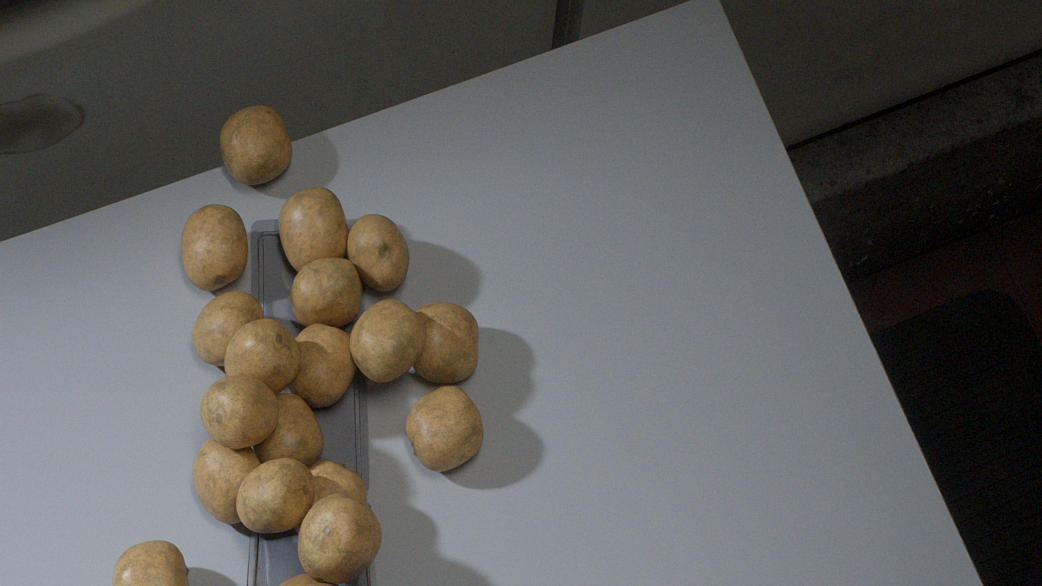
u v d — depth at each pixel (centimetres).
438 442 137.6
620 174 149.5
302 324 143.3
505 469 140.8
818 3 200.8
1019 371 231.8
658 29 154.1
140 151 179.8
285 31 174.7
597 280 146.2
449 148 150.4
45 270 146.8
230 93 178.3
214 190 149.2
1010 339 233.3
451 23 182.1
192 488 140.4
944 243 237.3
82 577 138.0
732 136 150.6
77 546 138.8
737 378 143.3
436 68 186.2
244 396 133.6
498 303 145.6
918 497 139.8
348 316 142.3
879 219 227.2
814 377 143.2
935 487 140.1
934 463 227.6
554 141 150.6
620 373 143.5
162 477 140.7
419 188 149.2
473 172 149.6
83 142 176.1
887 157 220.1
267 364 136.3
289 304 145.6
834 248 228.4
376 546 127.6
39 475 140.8
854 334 144.5
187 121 179.0
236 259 143.2
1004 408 230.1
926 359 232.3
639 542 138.7
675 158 149.9
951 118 221.8
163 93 175.1
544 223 148.0
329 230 143.1
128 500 140.1
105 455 141.3
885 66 213.9
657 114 151.3
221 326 139.9
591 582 137.6
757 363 143.7
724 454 141.1
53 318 145.3
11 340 144.7
